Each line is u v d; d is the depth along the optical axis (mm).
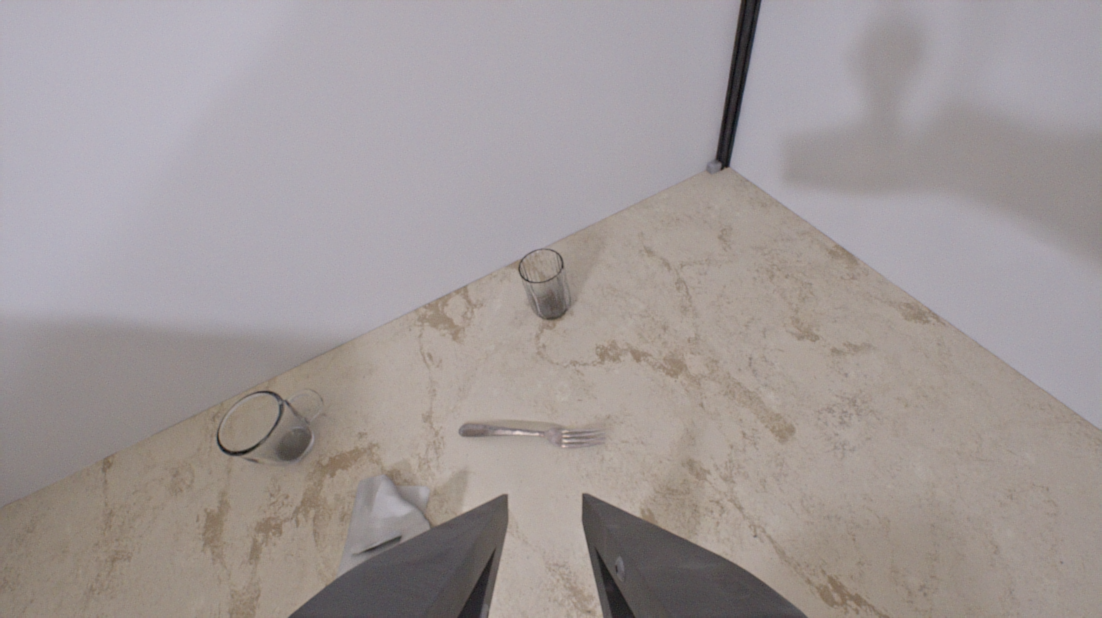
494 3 486
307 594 522
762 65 653
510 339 683
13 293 481
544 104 594
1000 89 421
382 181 571
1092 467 458
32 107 388
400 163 565
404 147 553
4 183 415
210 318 602
